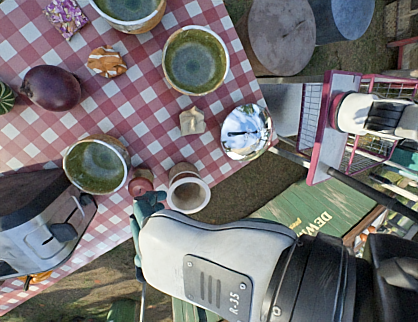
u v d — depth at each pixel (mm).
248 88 373
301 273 52
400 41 1461
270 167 1705
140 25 210
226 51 258
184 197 372
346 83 516
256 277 61
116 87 285
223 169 440
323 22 722
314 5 711
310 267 50
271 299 53
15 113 237
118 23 194
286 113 1324
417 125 291
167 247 83
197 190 380
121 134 323
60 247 216
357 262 53
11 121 239
